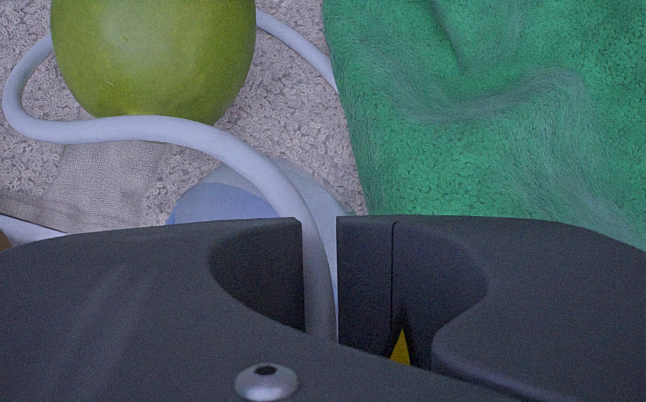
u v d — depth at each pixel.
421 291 0.081
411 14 0.247
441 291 0.075
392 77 0.224
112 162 0.229
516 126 0.209
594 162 0.239
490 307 0.052
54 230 0.227
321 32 0.247
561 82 0.231
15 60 0.235
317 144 0.237
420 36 0.245
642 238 0.232
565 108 0.227
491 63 0.241
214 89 0.192
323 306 0.122
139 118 0.156
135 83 0.181
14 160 0.226
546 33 0.249
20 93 0.201
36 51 0.217
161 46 0.178
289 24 0.246
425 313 0.080
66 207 0.224
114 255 0.068
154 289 0.057
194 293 0.056
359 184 0.235
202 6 0.182
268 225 0.089
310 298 0.122
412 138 0.202
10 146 0.227
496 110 0.213
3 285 0.059
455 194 0.195
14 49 0.236
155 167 0.230
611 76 0.246
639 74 0.239
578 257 0.063
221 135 0.142
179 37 0.179
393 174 0.204
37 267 0.064
